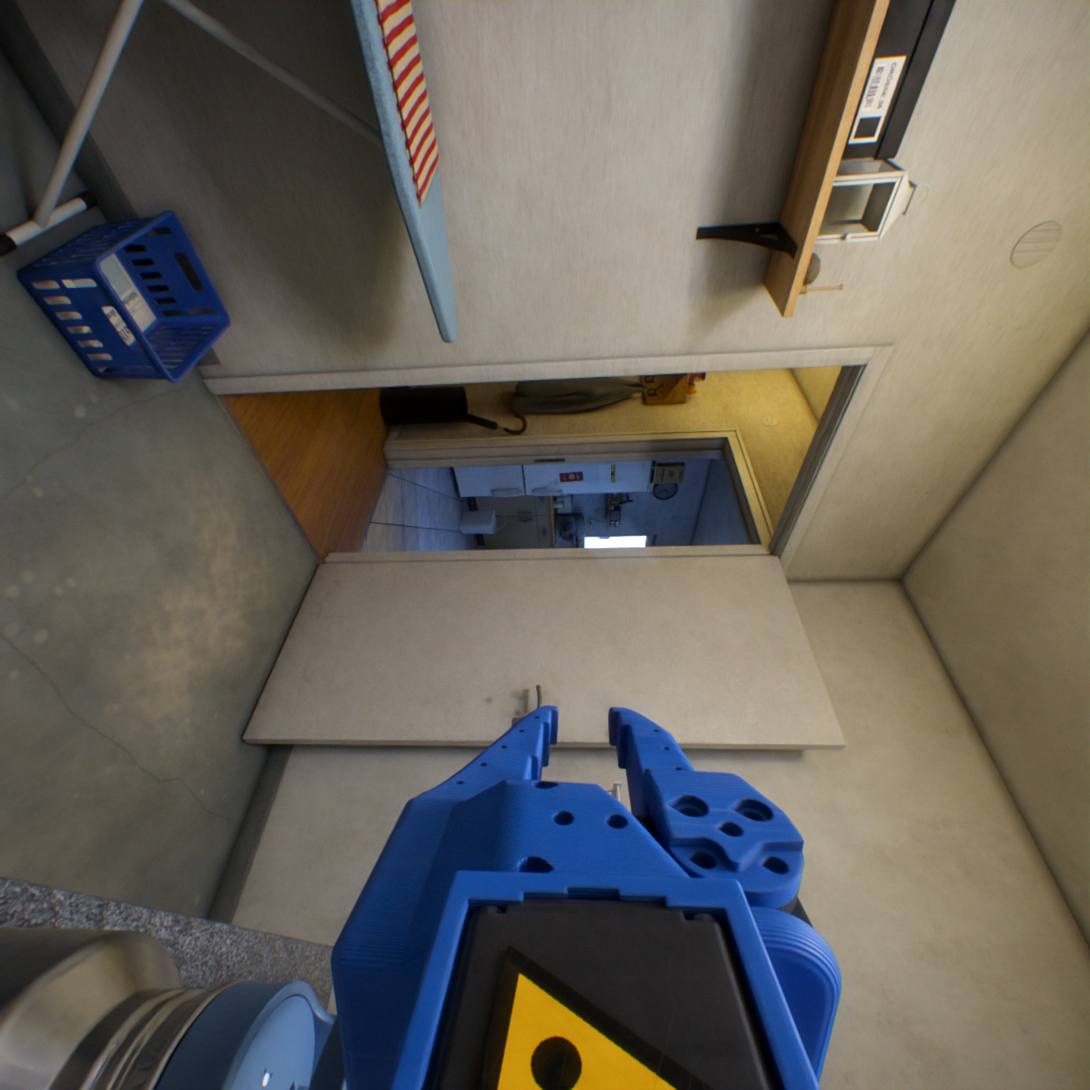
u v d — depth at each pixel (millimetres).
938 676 1896
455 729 1691
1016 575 1595
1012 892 1468
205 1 969
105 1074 117
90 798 1197
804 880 1522
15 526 1043
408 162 904
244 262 1318
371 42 761
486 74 1031
